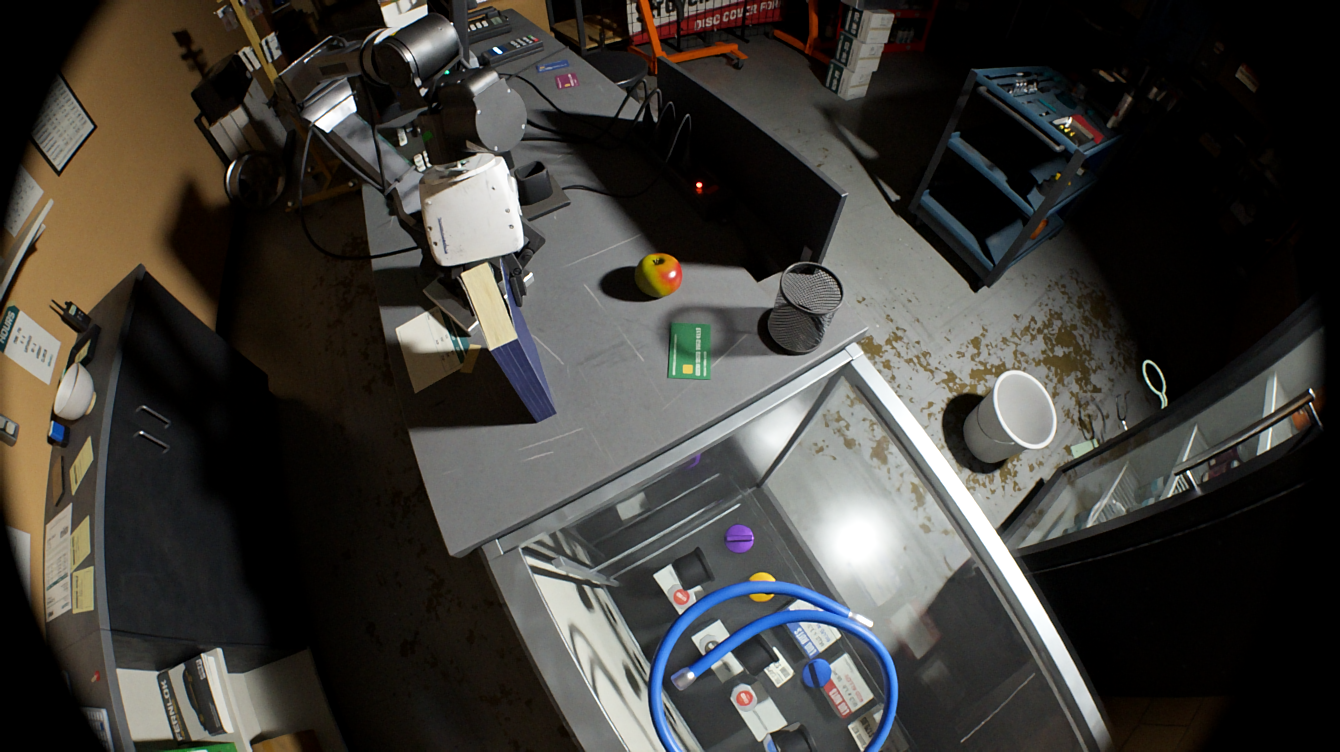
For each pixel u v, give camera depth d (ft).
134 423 2.414
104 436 1.990
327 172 7.393
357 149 1.533
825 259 6.329
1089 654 2.450
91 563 1.459
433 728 3.509
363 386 5.474
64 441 1.841
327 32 15.005
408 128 2.828
